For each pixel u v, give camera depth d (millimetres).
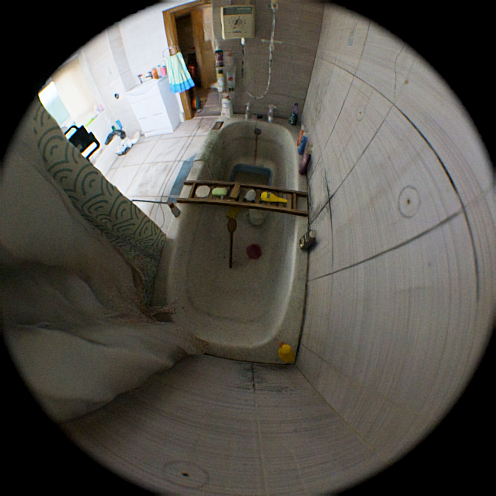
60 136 109
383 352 175
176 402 226
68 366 72
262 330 691
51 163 117
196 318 744
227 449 115
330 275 473
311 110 730
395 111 141
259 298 975
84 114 828
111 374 141
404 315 159
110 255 331
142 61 726
